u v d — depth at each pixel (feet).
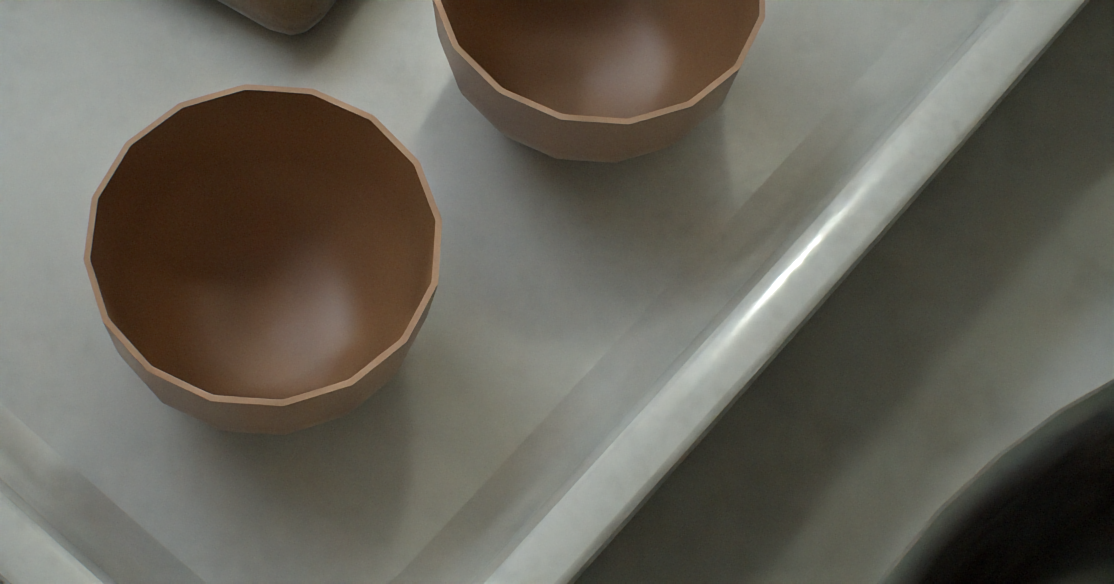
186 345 1.068
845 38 1.174
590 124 1.046
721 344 1.000
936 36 1.171
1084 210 1.162
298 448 1.068
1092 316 1.139
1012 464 0.834
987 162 1.170
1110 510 0.957
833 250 1.021
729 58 1.111
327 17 1.160
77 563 0.944
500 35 1.140
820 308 1.131
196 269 1.082
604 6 1.156
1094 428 0.848
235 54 1.148
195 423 1.069
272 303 1.086
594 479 0.972
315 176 1.078
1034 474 0.844
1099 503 0.941
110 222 1.032
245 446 1.066
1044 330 1.134
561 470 1.055
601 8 1.156
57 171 1.116
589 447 1.058
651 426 0.983
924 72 1.152
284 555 1.047
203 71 1.143
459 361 1.090
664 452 0.978
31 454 1.054
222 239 1.086
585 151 1.072
